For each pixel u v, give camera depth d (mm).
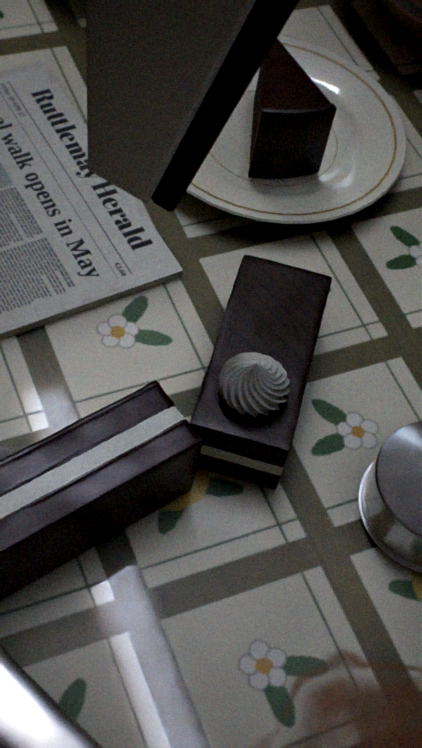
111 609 521
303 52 751
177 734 491
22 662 500
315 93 661
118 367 600
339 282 658
